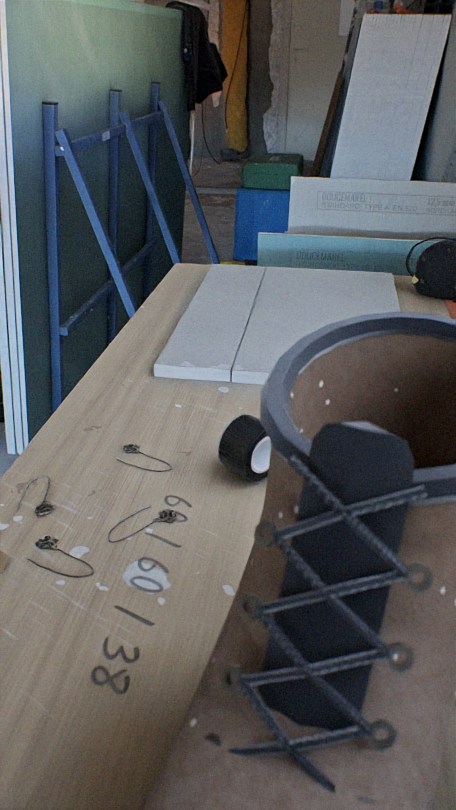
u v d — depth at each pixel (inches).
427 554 8.29
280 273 35.66
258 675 7.94
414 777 7.64
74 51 72.12
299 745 7.48
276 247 45.46
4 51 58.10
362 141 105.03
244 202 139.33
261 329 28.69
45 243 73.10
